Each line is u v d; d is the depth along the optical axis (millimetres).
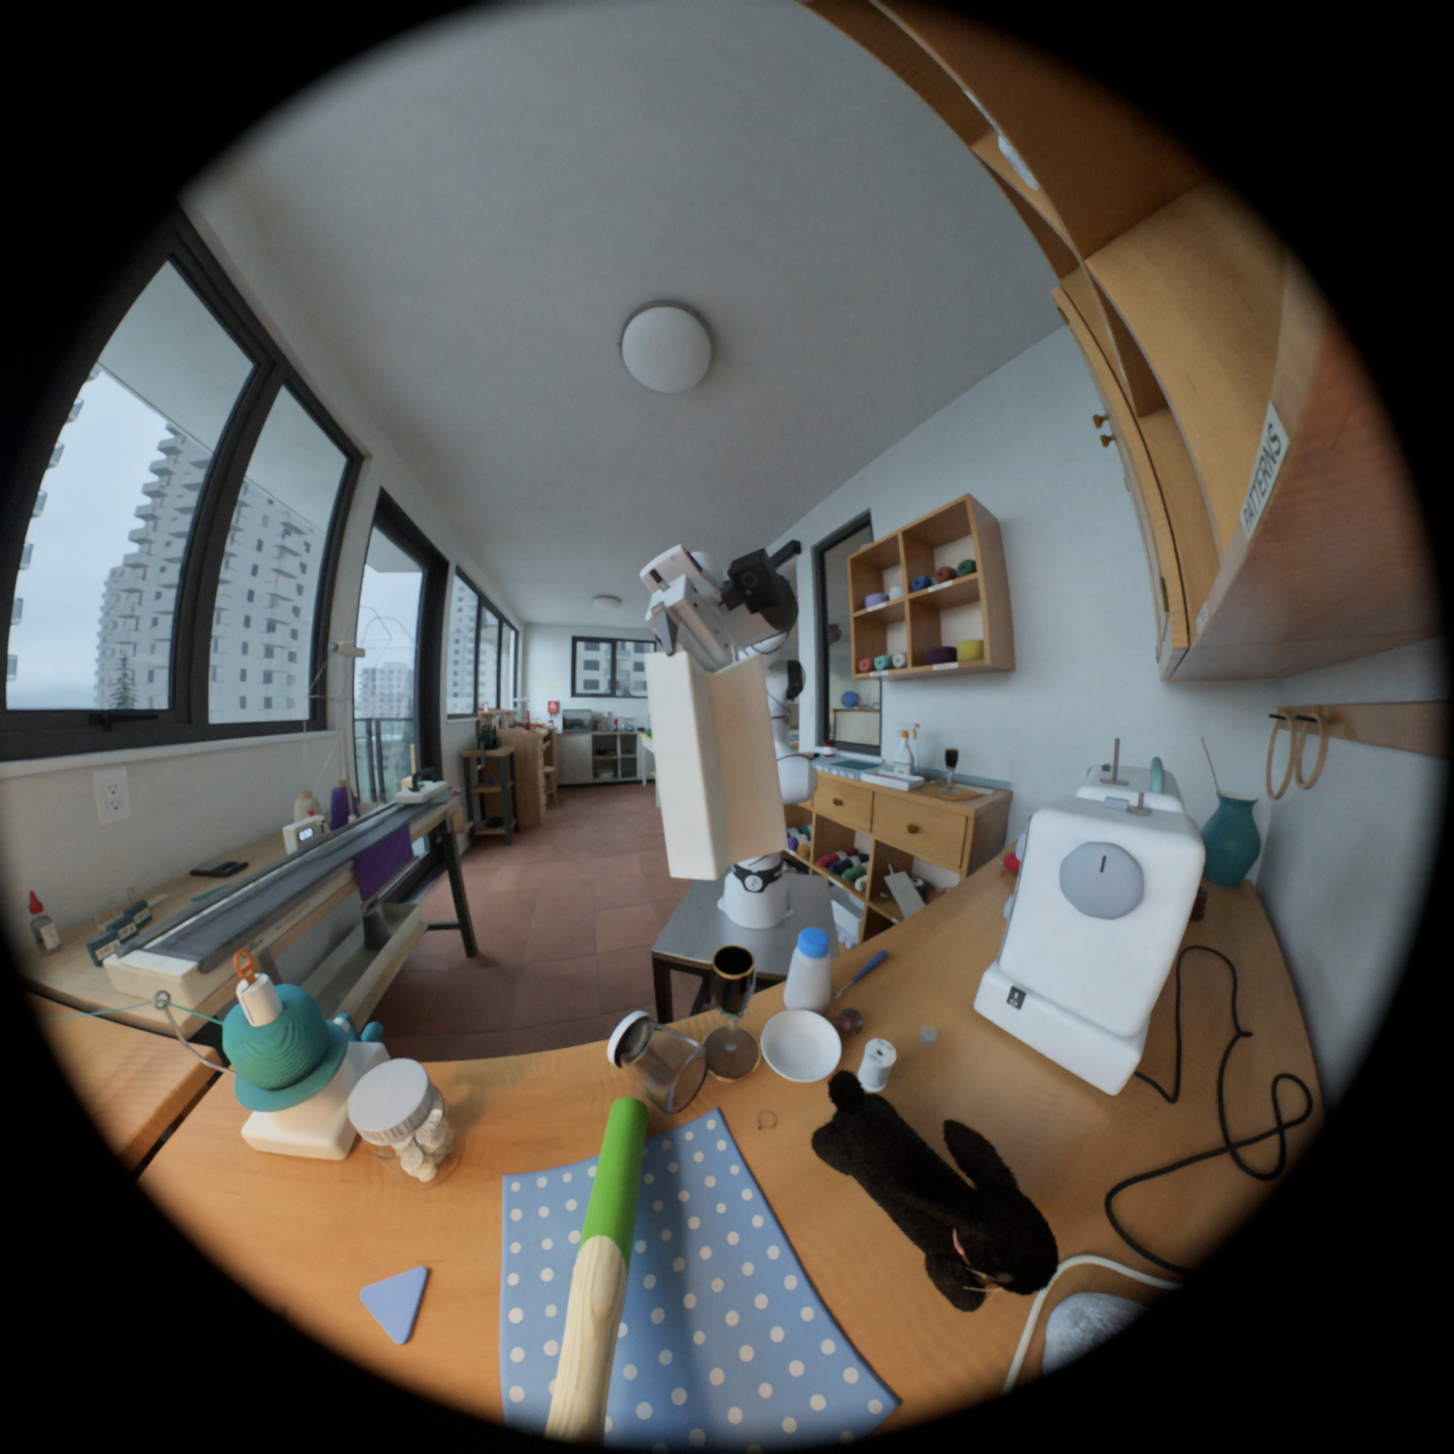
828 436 1169
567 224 363
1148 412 148
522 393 882
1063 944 188
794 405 1019
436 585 1731
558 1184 115
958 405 841
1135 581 482
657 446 1264
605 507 1730
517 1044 694
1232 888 226
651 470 1432
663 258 486
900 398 906
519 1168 120
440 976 882
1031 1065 168
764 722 289
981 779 930
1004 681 859
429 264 353
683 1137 166
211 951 141
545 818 2837
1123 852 151
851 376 851
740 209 361
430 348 597
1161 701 449
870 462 1299
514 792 2449
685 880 1857
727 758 273
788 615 442
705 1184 127
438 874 1606
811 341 735
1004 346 575
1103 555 546
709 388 955
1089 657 615
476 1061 205
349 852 481
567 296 560
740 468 1426
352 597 914
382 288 356
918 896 948
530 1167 123
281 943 253
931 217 297
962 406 828
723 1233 92
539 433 1101
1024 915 229
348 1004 479
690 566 337
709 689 276
